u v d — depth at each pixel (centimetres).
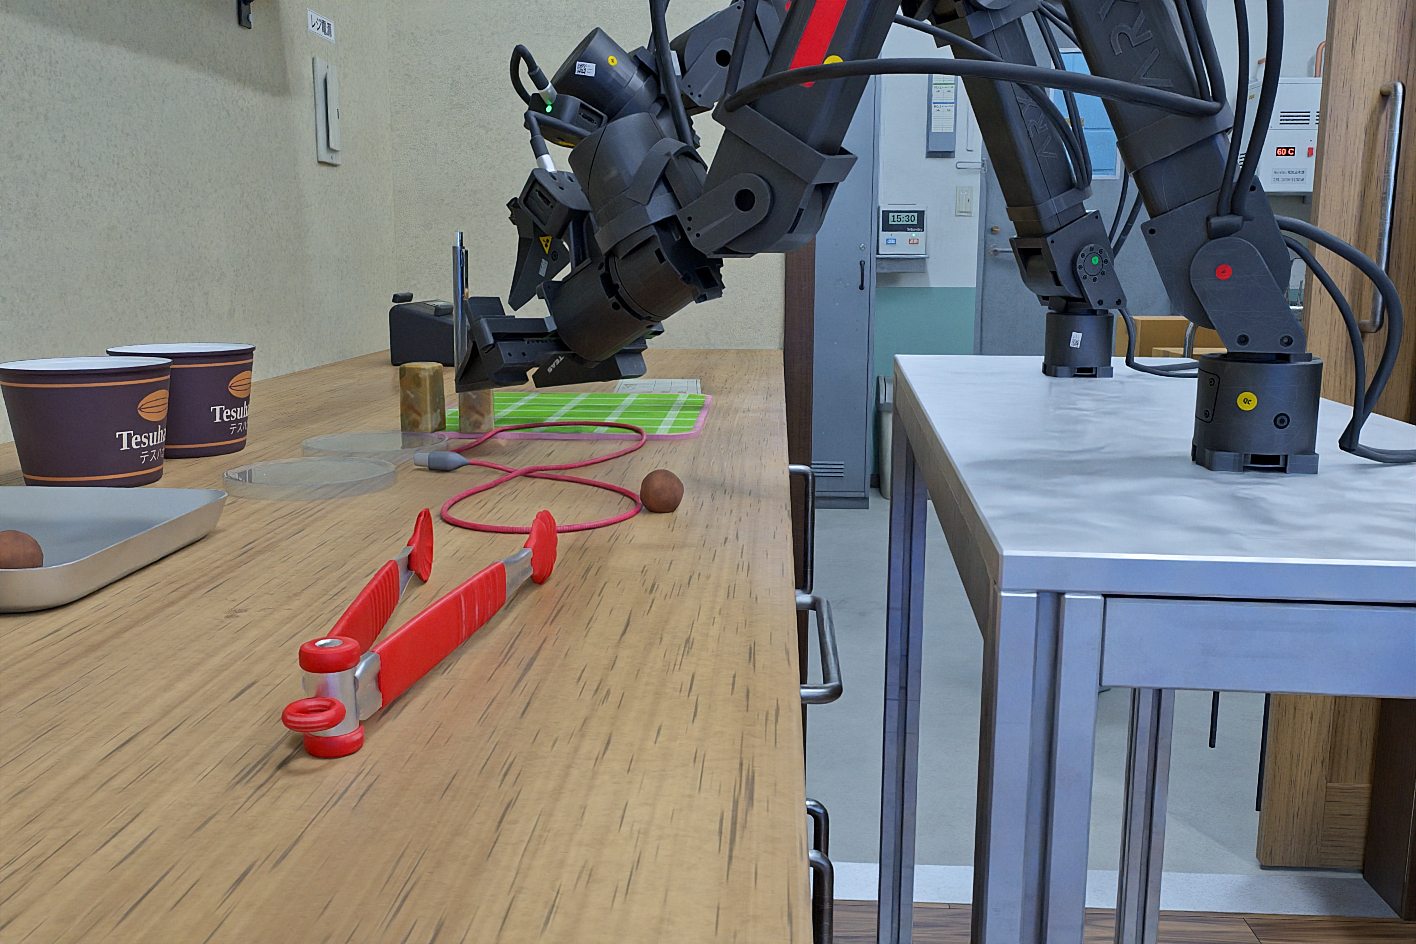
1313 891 197.4
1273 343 63.3
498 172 178.4
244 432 85.9
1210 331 376.5
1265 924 188.0
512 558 46.9
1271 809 202.2
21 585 45.9
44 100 94.2
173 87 114.2
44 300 94.5
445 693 38.7
